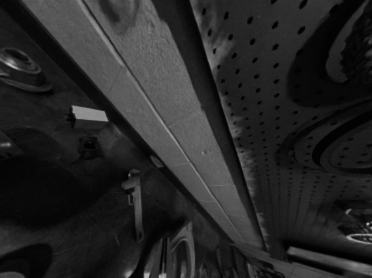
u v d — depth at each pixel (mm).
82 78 255
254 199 348
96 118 242
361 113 132
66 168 210
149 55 186
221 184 404
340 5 91
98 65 230
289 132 174
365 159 165
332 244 383
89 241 204
